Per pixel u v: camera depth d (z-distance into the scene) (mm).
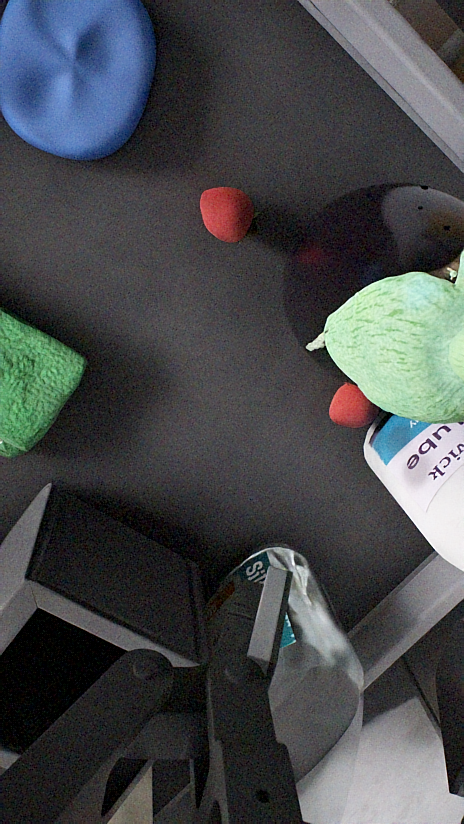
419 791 361
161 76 284
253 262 317
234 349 331
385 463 320
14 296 310
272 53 286
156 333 324
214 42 282
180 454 349
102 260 309
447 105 274
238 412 344
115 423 338
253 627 156
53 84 270
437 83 270
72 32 261
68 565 277
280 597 162
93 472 347
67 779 107
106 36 265
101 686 126
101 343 323
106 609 267
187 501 359
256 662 142
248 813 102
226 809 103
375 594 395
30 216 299
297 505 367
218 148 297
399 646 373
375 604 398
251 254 316
